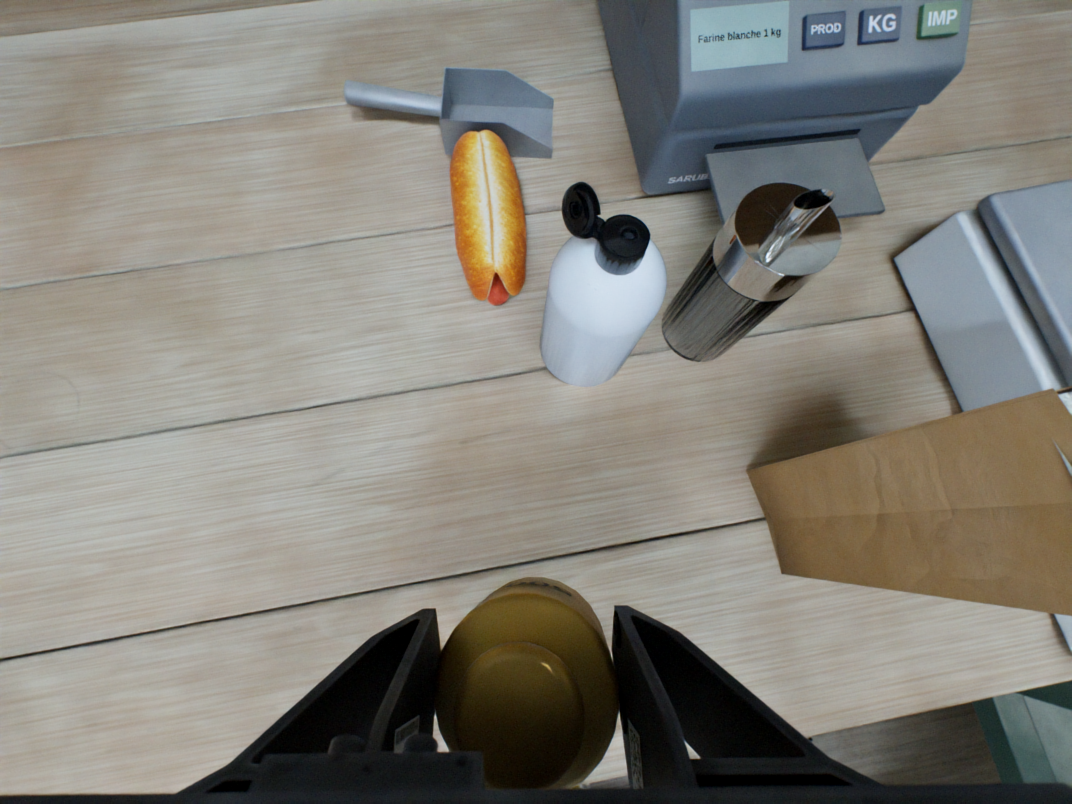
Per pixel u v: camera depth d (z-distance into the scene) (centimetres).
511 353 41.4
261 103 47.5
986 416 19.4
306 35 49.7
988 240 36.2
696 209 45.3
